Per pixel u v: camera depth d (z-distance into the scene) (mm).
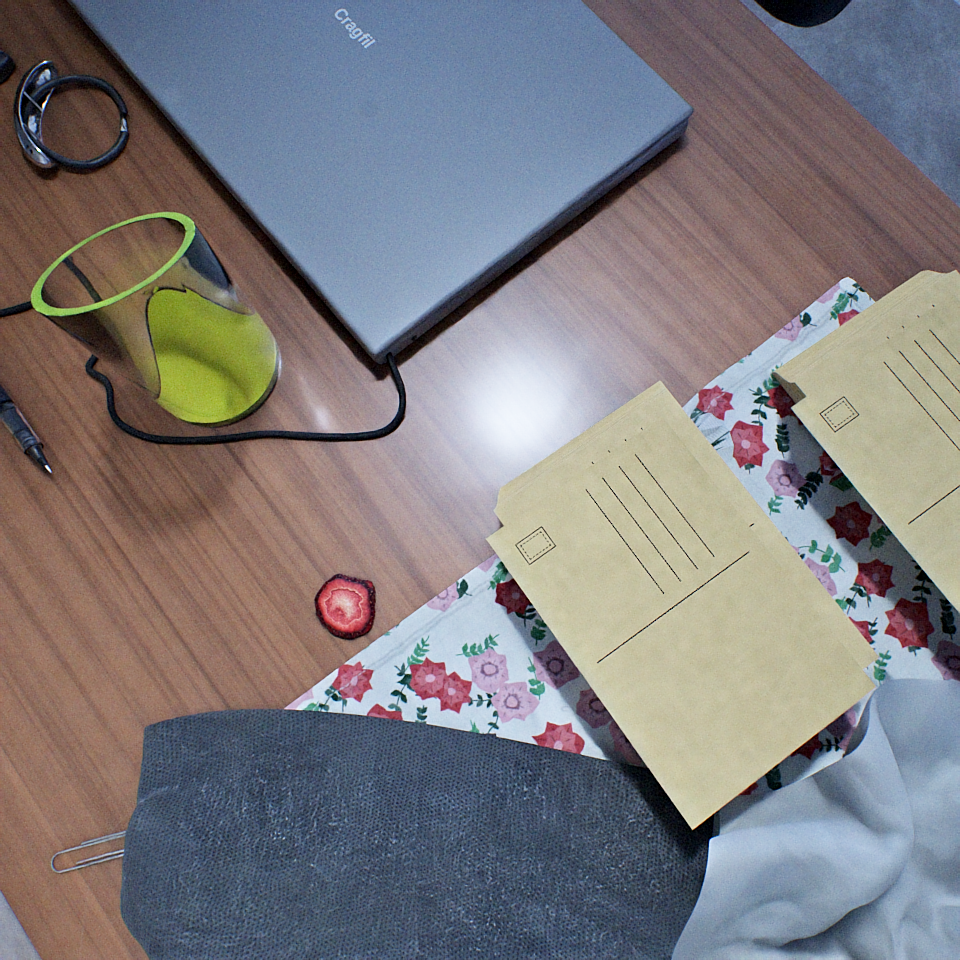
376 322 423
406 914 373
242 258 459
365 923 372
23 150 461
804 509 419
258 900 368
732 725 353
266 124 451
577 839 376
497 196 438
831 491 420
